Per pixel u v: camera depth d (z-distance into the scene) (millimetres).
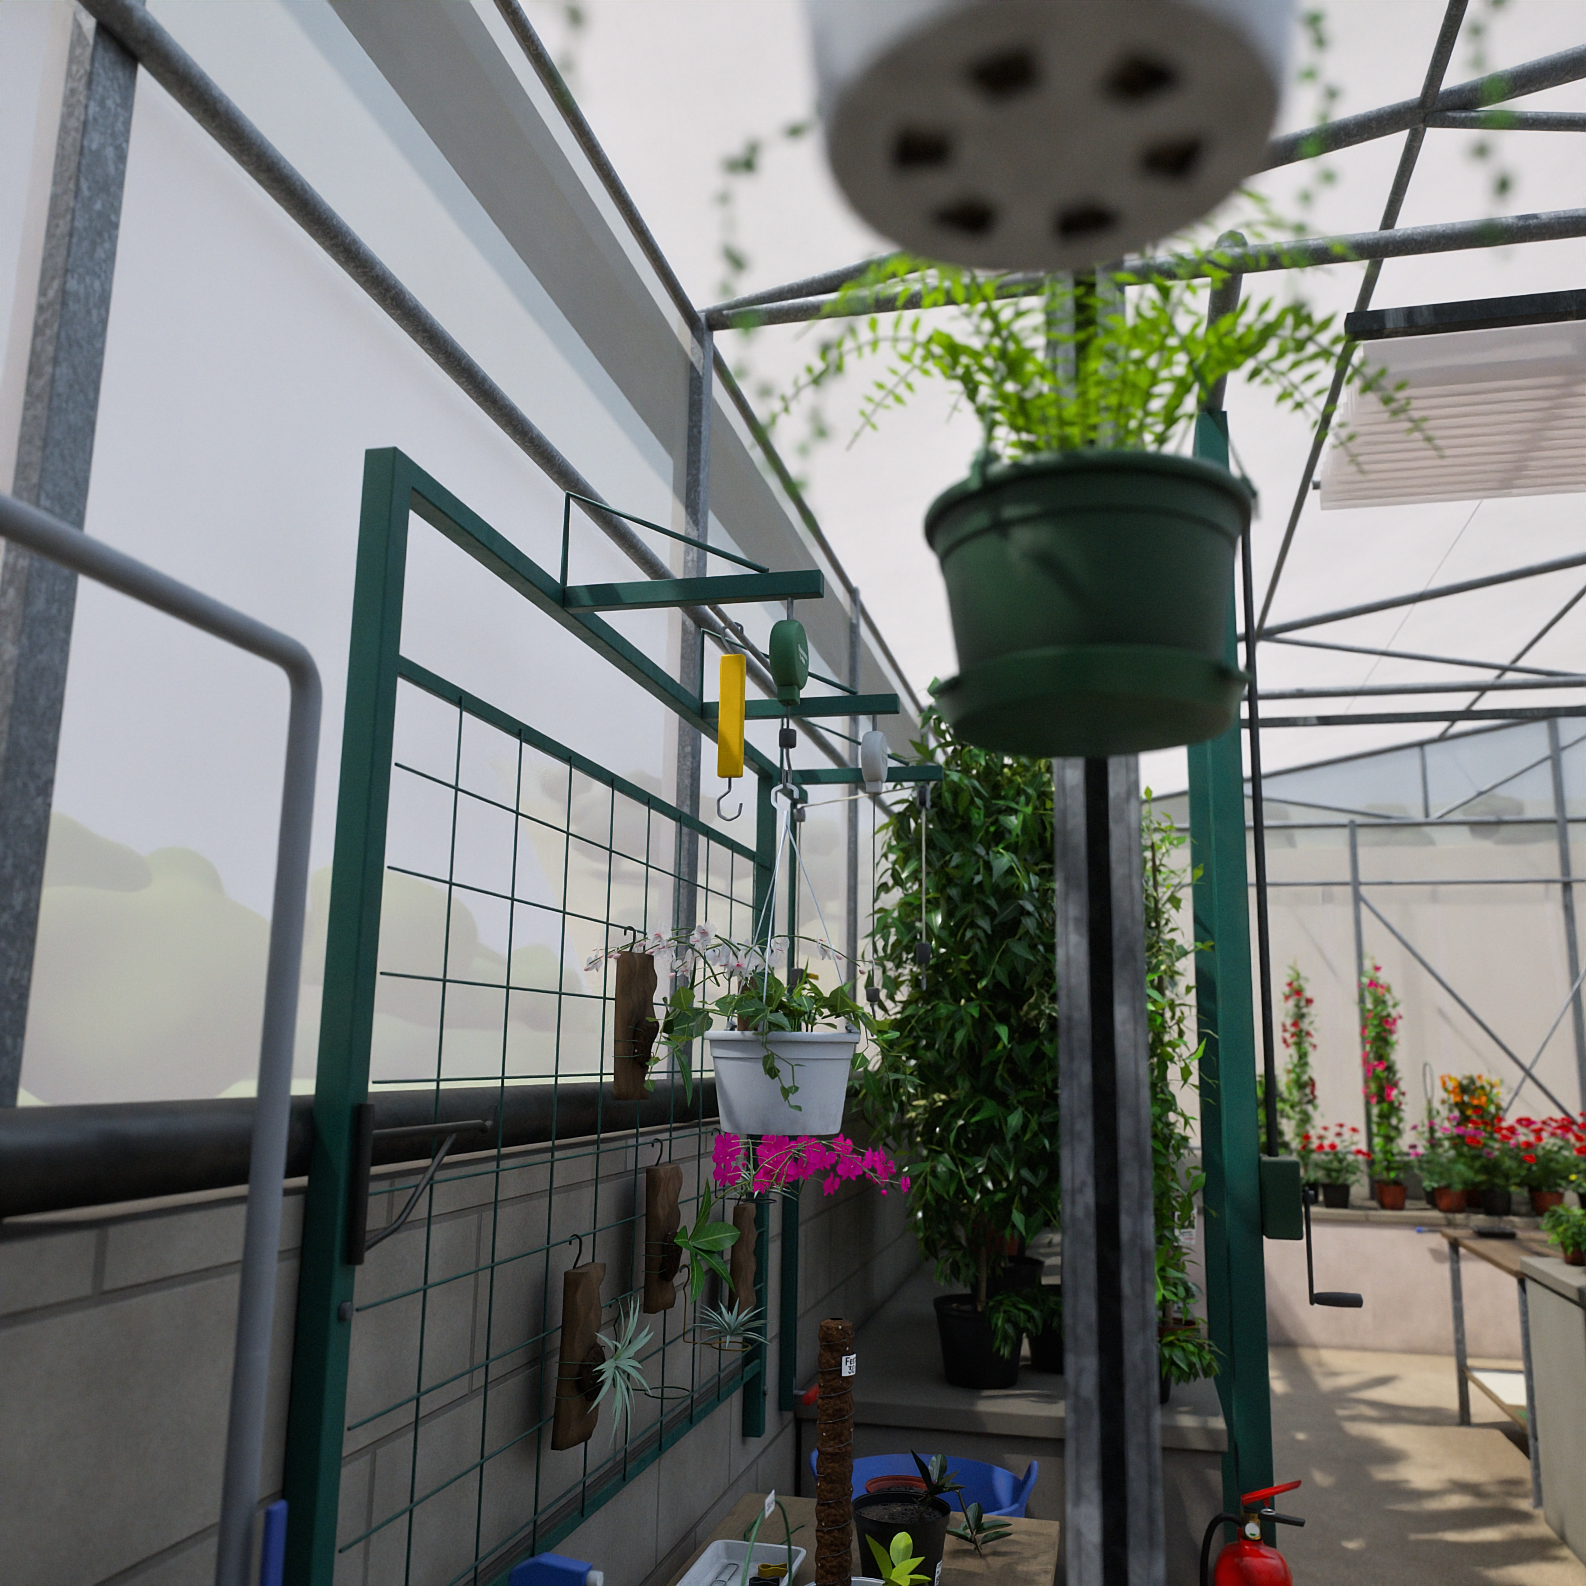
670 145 2285
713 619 2665
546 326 2033
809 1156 2006
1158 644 679
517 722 1588
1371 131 2512
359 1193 1209
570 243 2133
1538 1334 4618
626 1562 1949
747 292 2726
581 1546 1792
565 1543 1742
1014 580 695
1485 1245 5505
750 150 398
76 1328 943
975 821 3225
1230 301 2692
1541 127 2450
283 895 1036
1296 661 6226
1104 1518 924
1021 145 310
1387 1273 7294
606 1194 1910
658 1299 1927
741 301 2732
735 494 3038
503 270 1892
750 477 3169
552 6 1967
